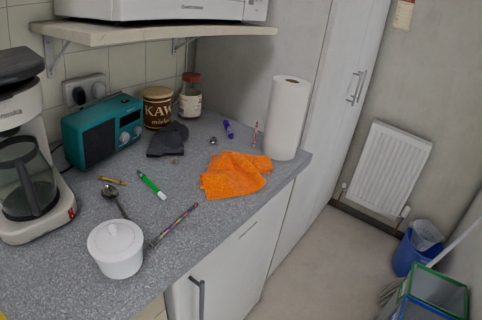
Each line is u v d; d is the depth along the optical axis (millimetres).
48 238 457
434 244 1599
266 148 835
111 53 794
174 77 1068
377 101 1667
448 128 1451
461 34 1219
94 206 556
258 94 1011
